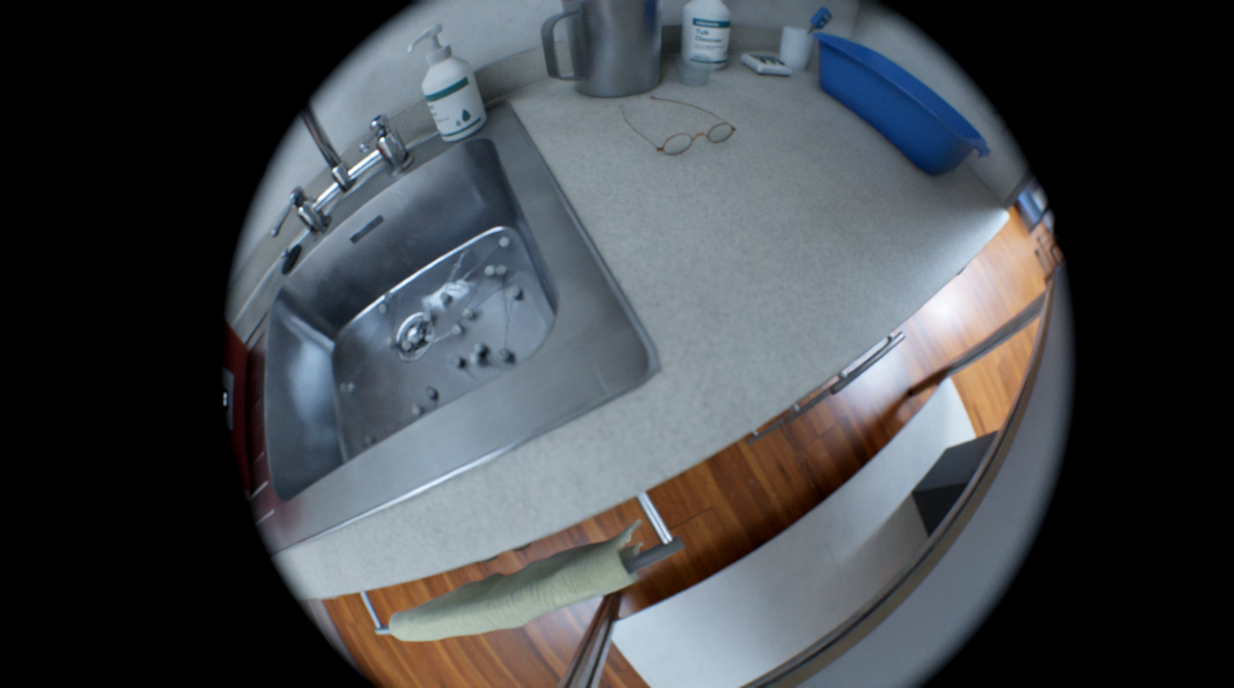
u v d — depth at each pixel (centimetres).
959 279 140.2
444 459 23.8
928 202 35.4
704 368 26.6
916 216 33.9
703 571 98.0
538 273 49.5
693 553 100.4
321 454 35.1
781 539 80.5
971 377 119.3
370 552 20.3
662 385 26.1
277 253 33.3
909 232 32.6
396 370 46.5
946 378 93.7
